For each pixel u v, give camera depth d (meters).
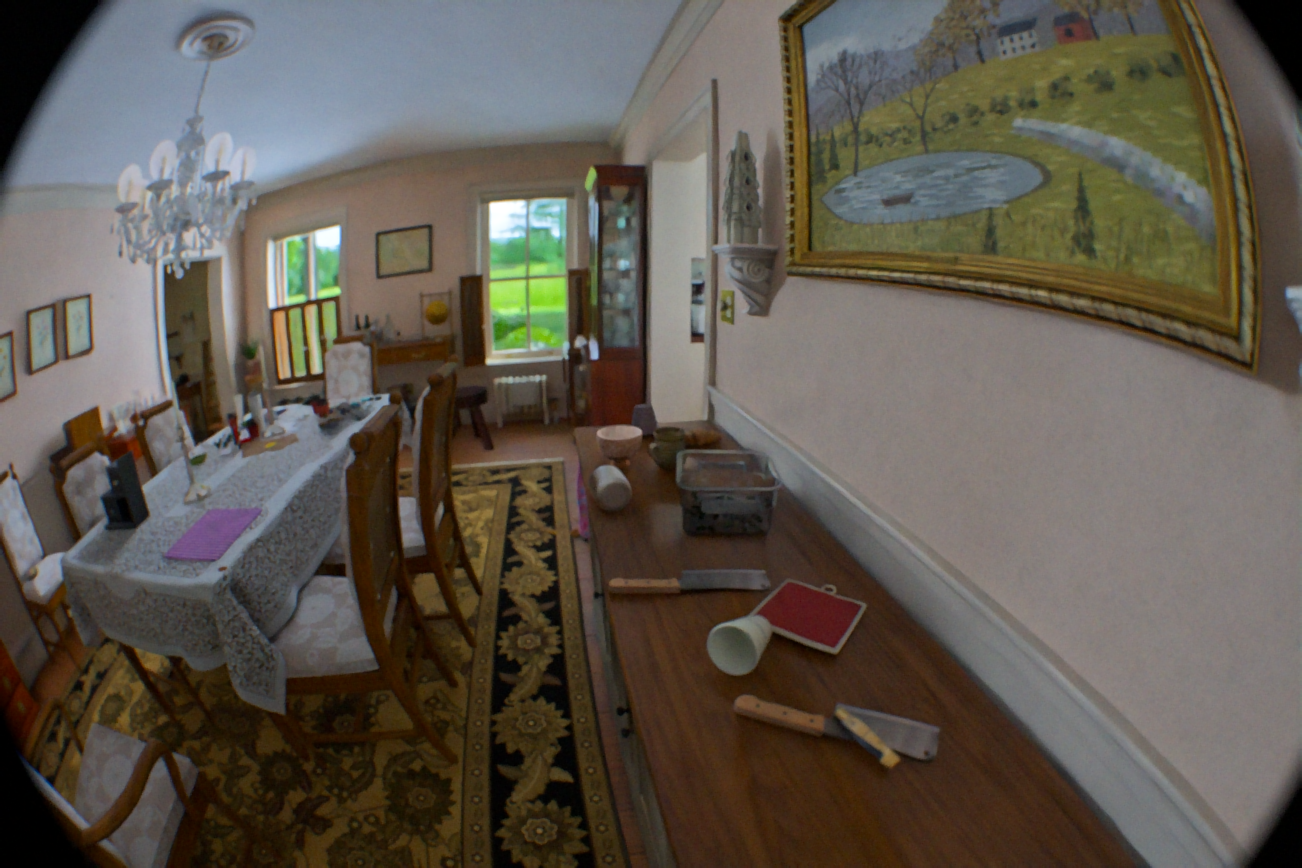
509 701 1.416
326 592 1.134
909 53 0.535
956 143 0.519
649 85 2.275
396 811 0.907
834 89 0.772
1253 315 0.142
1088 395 0.406
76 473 0.642
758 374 1.398
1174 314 0.247
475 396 3.560
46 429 0.793
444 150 3.371
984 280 0.511
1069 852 0.233
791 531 1.029
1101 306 0.332
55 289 0.725
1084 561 0.411
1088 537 0.408
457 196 3.666
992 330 0.557
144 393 1.901
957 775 0.412
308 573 1.152
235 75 0.965
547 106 2.686
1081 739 0.346
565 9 1.404
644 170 2.559
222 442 1.559
